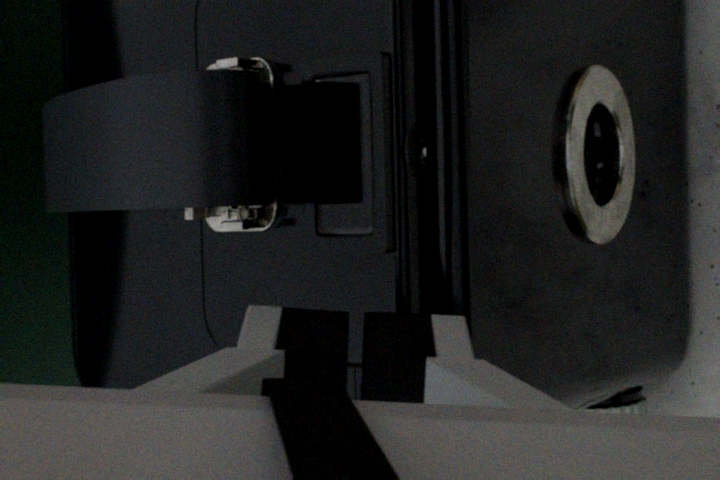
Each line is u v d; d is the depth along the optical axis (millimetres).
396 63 167
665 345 237
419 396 140
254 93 167
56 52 308
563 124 197
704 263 248
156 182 166
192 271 208
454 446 96
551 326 195
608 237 209
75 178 185
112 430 96
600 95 206
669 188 239
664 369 239
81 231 229
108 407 99
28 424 96
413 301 169
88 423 96
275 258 183
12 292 296
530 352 188
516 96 185
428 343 142
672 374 254
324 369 139
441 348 140
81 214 229
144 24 214
